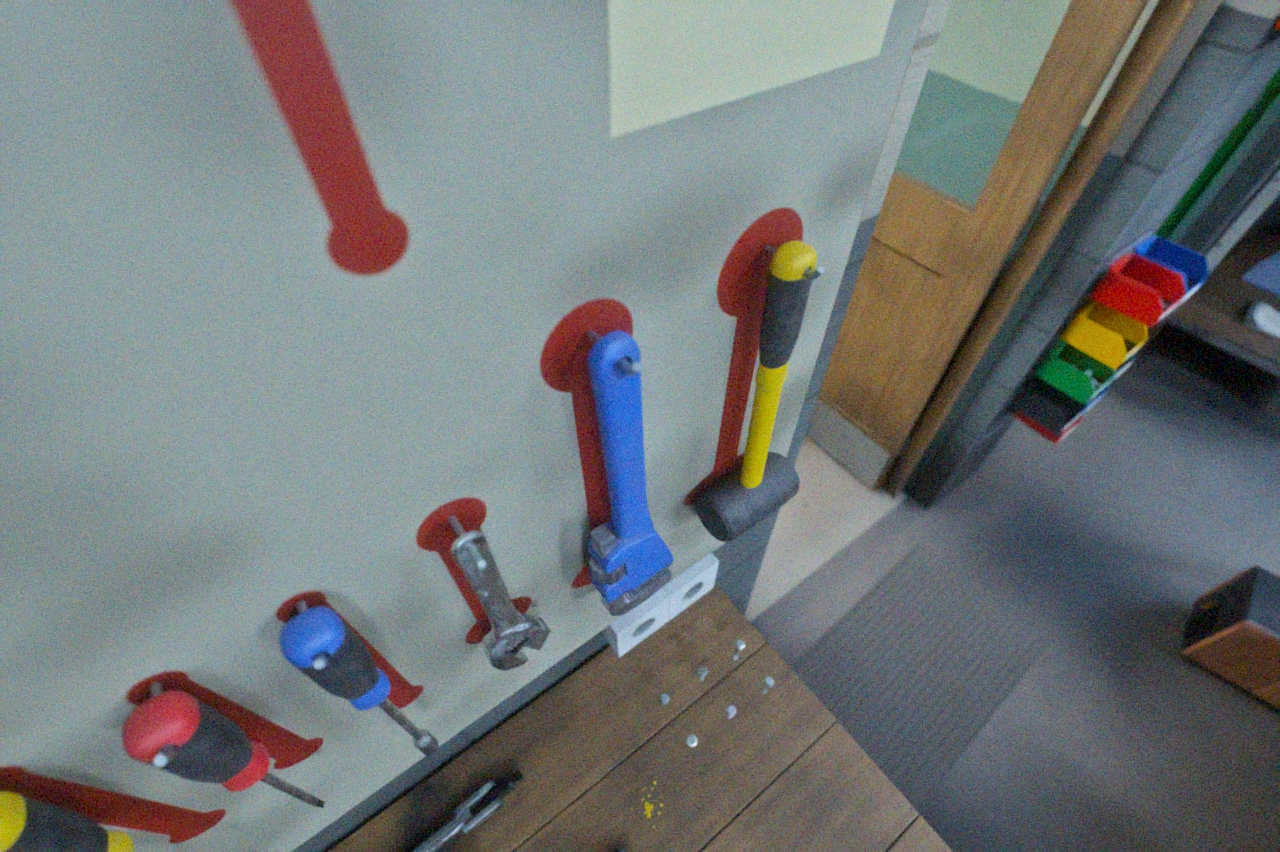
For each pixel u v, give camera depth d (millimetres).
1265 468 2143
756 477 576
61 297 196
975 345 1547
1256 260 2574
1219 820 1469
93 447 231
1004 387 1588
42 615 263
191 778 333
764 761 782
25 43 157
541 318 331
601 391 354
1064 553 1936
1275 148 1837
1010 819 1475
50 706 296
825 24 320
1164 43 987
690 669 858
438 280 277
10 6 152
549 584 547
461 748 800
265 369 253
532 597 543
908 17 357
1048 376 1522
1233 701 1644
